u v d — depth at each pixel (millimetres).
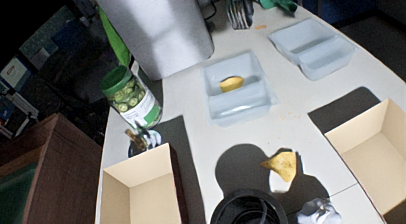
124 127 483
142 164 314
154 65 505
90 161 570
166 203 290
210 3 791
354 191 232
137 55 481
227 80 431
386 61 1431
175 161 298
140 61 495
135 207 302
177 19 435
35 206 338
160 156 311
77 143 545
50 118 512
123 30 428
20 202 417
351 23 1871
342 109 314
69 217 411
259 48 496
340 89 339
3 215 408
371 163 243
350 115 301
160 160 314
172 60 505
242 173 311
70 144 516
